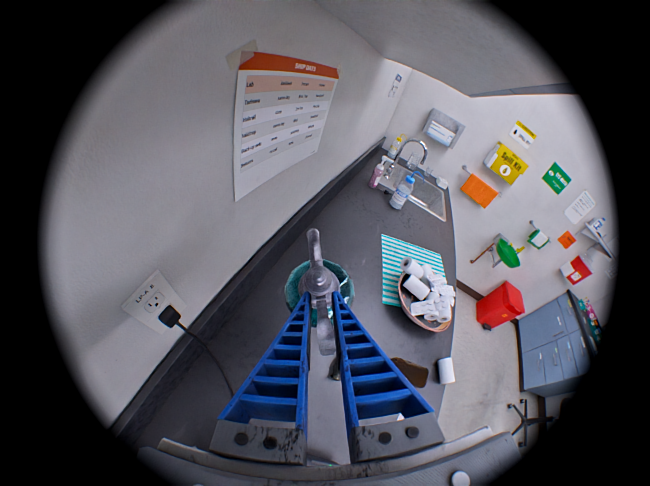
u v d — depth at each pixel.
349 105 0.484
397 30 0.178
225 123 0.187
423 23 0.123
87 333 0.103
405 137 1.351
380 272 0.647
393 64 0.590
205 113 0.154
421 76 0.992
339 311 0.118
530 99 0.692
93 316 0.110
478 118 0.984
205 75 0.124
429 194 1.326
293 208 0.554
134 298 0.160
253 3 0.099
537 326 1.412
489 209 1.335
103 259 0.113
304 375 0.071
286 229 0.527
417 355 0.482
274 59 0.178
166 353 0.260
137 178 0.122
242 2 0.092
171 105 0.115
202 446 0.221
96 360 0.115
